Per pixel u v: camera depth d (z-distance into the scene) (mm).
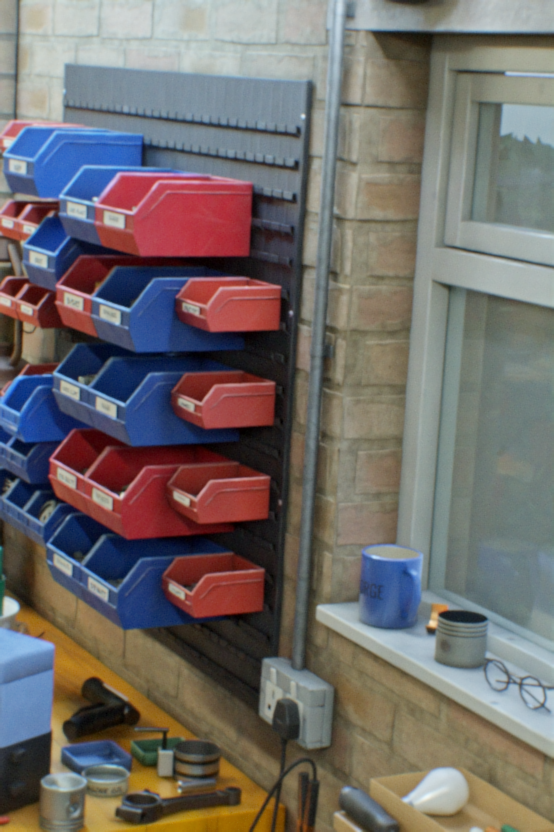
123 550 3004
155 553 3030
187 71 3060
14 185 3214
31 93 3680
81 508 3002
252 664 2881
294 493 2781
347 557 2690
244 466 2881
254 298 2743
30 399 3195
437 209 2605
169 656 3195
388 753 2569
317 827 2749
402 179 2619
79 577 2988
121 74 3271
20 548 3823
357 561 2699
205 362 2986
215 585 2800
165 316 2807
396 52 2580
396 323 2655
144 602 2877
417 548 2692
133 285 2930
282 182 2764
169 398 2834
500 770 2331
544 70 2376
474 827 2298
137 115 3207
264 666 2790
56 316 3333
